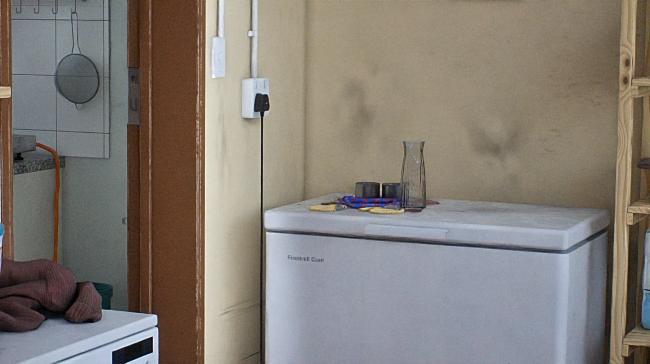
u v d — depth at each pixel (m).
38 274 2.842
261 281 4.677
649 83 4.203
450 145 4.870
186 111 4.364
